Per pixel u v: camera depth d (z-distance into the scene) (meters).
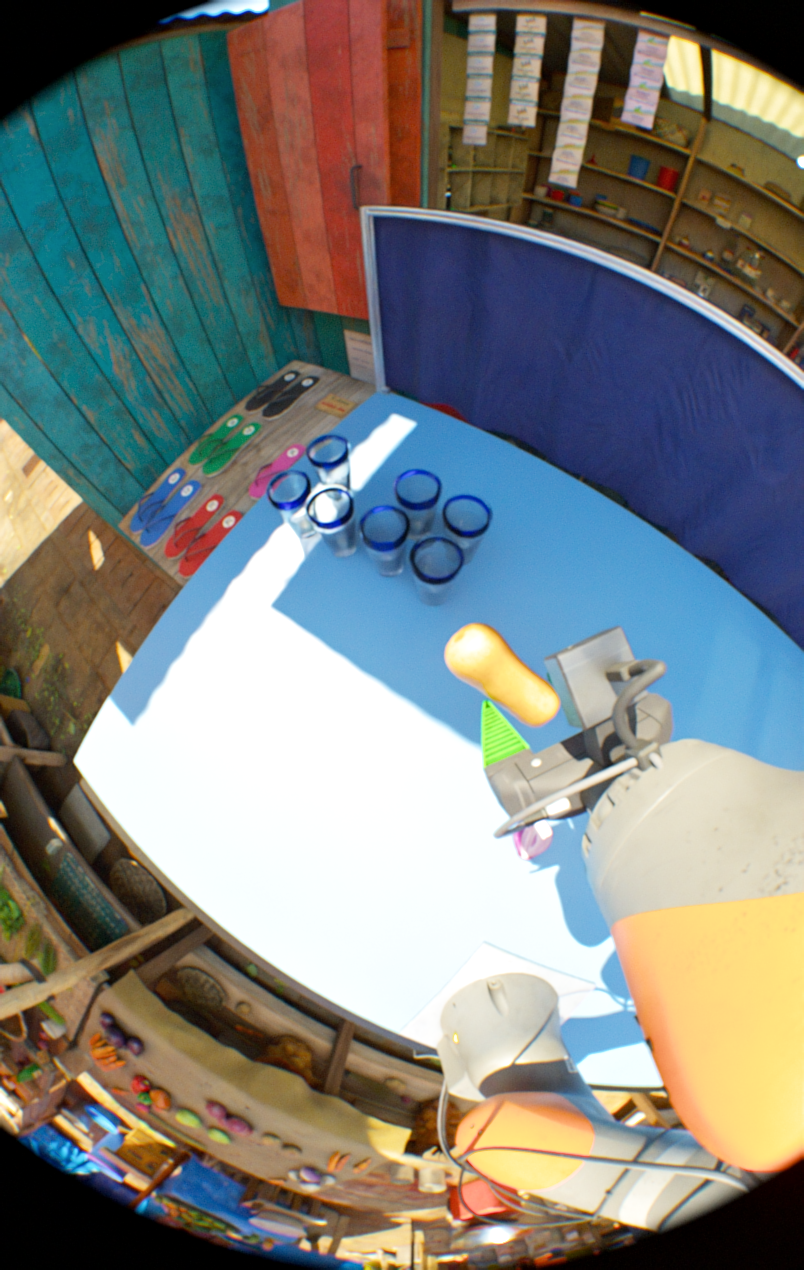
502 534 0.811
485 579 0.775
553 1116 0.138
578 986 0.483
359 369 1.327
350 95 0.212
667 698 0.694
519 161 0.988
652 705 0.229
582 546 0.806
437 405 1.215
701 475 0.641
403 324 0.753
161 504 1.014
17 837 0.810
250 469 1.068
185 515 1.014
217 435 1.108
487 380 0.771
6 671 1.368
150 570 1.614
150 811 0.602
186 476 1.068
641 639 0.736
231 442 1.092
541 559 0.792
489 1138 0.126
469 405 0.876
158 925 0.769
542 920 0.553
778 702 0.683
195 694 0.688
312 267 0.760
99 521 1.727
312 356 1.423
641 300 0.419
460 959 0.528
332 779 0.644
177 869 0.565
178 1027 0.459
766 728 0.663
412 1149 0.450
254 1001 0.824
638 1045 0.402
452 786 0.644
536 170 1.160
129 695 0.681
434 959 0.528
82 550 1.663
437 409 1.236
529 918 0.556
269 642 0.726
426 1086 0.691
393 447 0.892
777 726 0.663
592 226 1.411
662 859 0.099
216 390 1.127
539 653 0.725
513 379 0.747
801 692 0.688
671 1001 0.054
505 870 0.590
